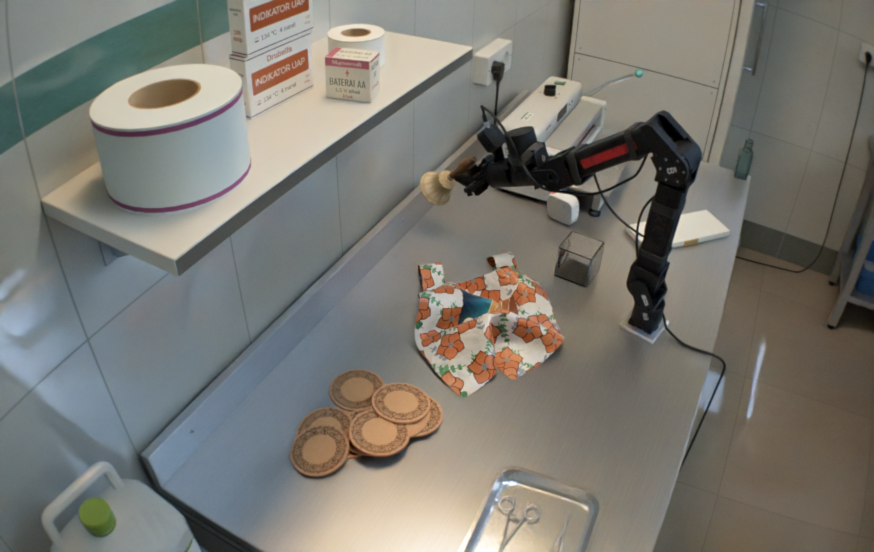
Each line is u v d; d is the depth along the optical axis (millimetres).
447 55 1040
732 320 2709
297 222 1215
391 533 976
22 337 715
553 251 1555
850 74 2424
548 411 1177
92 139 739
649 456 1097
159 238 633
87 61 689
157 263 626
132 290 882
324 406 1172
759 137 2811
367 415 1126
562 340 1275
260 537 957
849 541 1806
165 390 1006
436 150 1671
